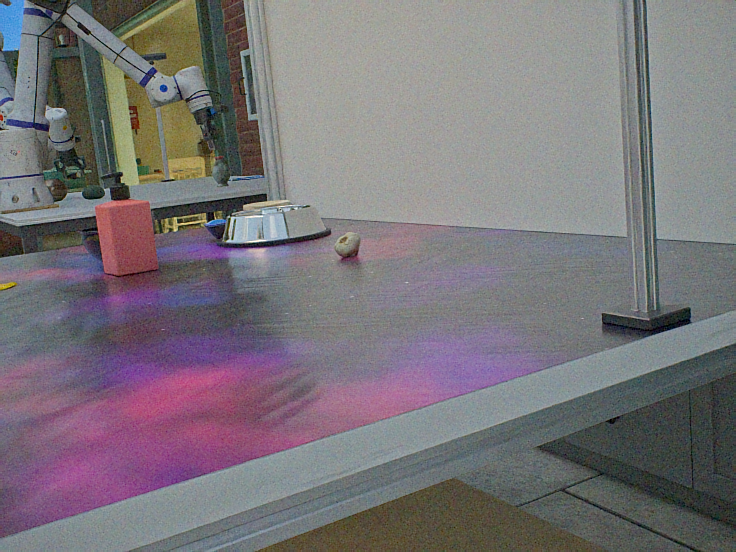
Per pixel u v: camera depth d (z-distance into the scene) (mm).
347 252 1443
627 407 775
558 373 710
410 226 1818
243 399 700
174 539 551
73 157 3845
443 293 1057
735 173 1178
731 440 1888
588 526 2020
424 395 663
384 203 1951
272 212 1926
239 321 1013
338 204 2132
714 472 1943
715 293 909
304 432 607
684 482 2017
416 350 799
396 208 1912
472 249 1399
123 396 745
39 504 526
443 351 786
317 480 593
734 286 933
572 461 2406
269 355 837
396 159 1878
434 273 1208
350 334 890
